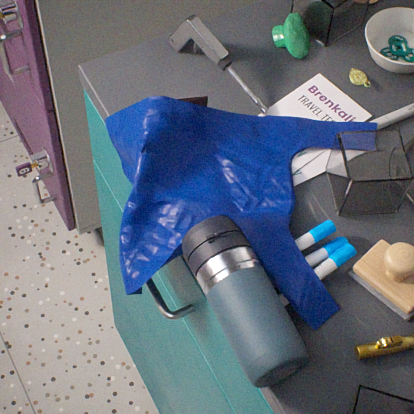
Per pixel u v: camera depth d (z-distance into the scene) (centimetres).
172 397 159.9
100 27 153.4
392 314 104.8
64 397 192.0
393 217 112.3
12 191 220.5
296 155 116.5
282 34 126.7
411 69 123.8
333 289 106.4
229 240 100.2
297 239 107.1
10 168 224.3
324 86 123.2
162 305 117.2
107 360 196.9
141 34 159.7
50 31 148.6
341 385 99.8
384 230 111.2
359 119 120.2
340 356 101.7
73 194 188.6
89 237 214.0
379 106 122.2
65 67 157.0
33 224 215.5
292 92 122.4
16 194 220.1
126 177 123.9
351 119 120.1
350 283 106.9
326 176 115.4
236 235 101.1
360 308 105.1
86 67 124.3
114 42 158.0
